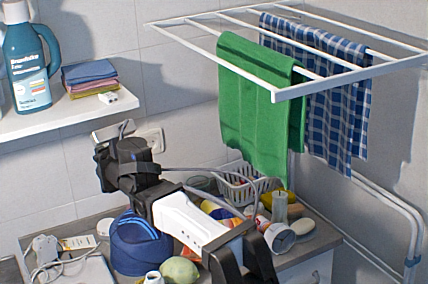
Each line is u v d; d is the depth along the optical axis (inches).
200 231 32.90
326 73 47.32
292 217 60.07
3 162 52.51
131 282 51.54
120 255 51.96
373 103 54.19
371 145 56.16
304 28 48.14
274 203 56.60
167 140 61.19
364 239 61.26
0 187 53.32
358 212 61.12
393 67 38.50
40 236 52.98
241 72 38.31
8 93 50.19
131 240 51.22
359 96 45.11
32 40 42.91
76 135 55.49
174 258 50.44
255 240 31.57
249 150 47.04
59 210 57.75
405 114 50.34
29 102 44.55
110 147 40.81
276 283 31.98
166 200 36.14
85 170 57.52
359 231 61.80
